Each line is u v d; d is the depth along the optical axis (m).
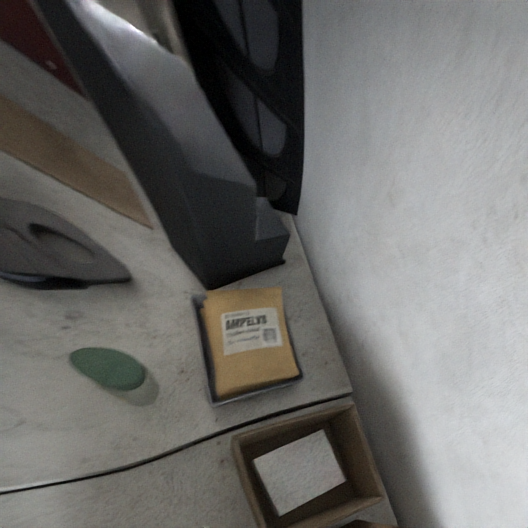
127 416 0.360
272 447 0.540
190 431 0.429
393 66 0.312
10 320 0.324
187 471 0.434
